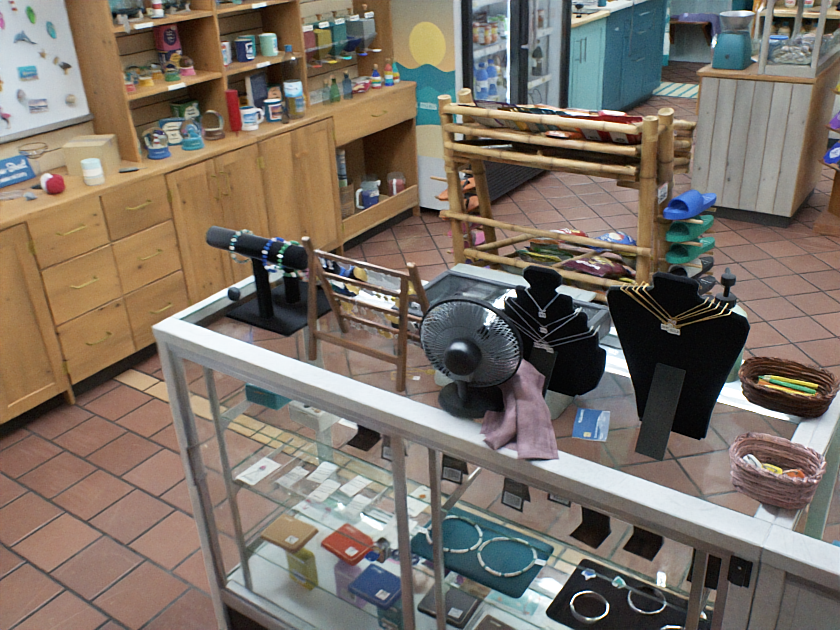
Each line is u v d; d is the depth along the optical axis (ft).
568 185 17.596
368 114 14.184
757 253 13.925
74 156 10.595
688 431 4.192
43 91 10.647
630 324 4.018
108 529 8.483
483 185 10.918
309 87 14.749
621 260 11.683
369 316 12.521
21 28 10.228
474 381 4.540
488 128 9.853
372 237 15.431
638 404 4.296
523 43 15.840
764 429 9.477
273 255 5.175
